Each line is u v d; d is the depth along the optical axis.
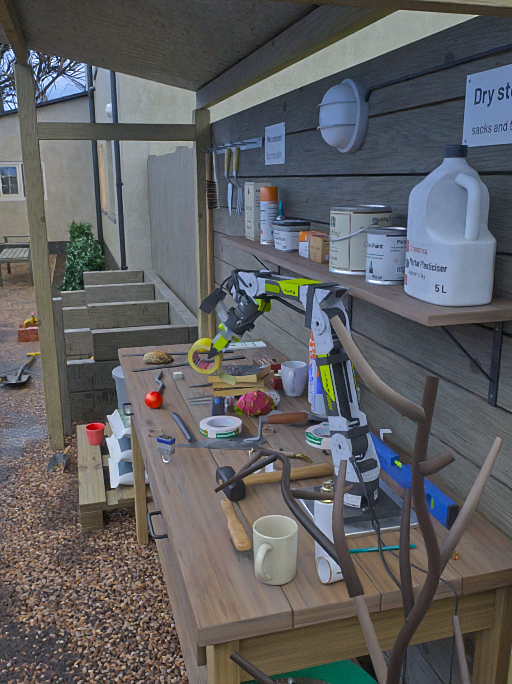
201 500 1.417
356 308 1.907
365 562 1.184
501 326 1.248
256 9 2.017
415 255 1.223
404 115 1.555
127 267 7.871
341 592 1.100
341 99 1.739
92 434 3.510
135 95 7.244
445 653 1.554
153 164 6.866
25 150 3.402
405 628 0.180
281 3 1.946
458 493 1.447
